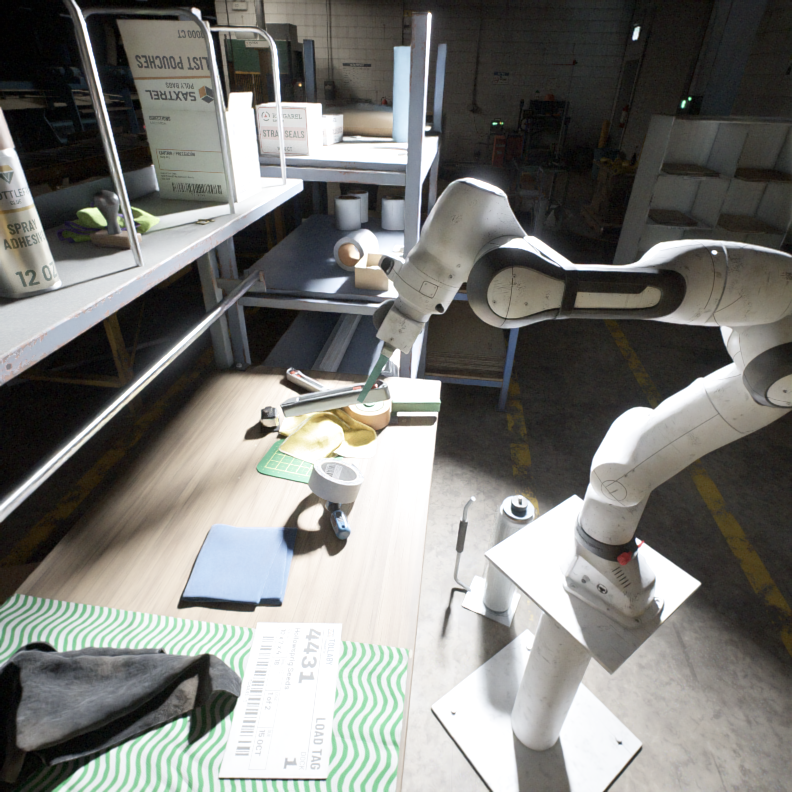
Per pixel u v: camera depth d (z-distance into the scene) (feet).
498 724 4.991
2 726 2.203
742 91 19.862
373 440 4.087
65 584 2.885
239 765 2.146
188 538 3.194
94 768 2.127
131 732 2.232
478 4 35.224
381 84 38.519
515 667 5.482
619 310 1.967
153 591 2.862
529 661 4.433
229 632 2.661
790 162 12.330
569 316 1.983
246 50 34.226
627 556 3.280
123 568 2.988
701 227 12.474
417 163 4.241
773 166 12.956
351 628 2.703
